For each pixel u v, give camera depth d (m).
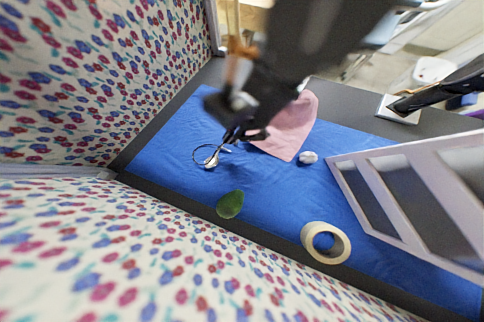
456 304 0.240
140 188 0.320
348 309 0.188
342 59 0.055
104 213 0.193
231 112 0.095
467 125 0.351
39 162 0.224
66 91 0.204
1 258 0.100
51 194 0.190
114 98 0.267
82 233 0.147
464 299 0.242
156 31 0.265
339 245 0.262
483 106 0.769
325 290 0.210
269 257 0.244
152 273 0.132
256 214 0.295
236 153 0.341
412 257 0.264
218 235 0.253
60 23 0.167
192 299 0.123
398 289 0.250
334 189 0.308
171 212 0.273
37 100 0.185
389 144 0.339
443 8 0.973
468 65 0.242
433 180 0.157
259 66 0.109
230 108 0.096
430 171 0.157
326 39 0.051
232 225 0.290
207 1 0.314
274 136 0.310
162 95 0.366
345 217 0.289
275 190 0.310
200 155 0.342
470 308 0.238
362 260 0.264
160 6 0.247
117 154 0.348
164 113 0.386
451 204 0.149
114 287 0.109
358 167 0.251
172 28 0.288
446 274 0.254
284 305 0.154
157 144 0.354
